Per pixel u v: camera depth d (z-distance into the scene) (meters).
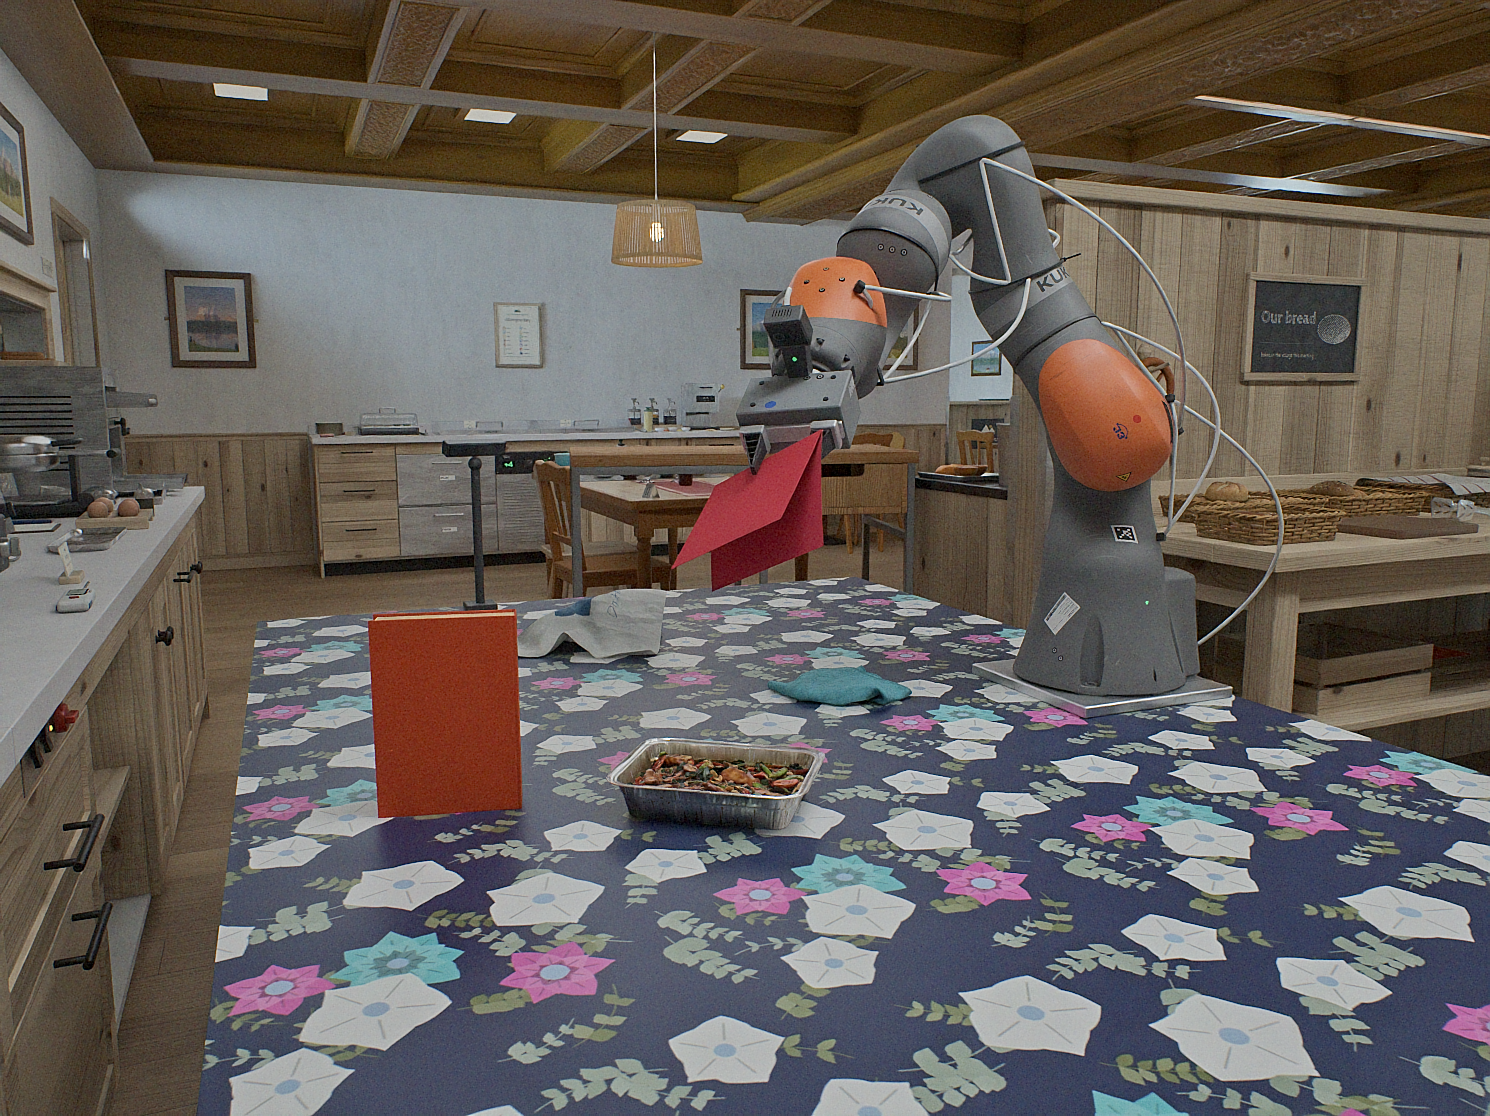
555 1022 0.745
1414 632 3.333
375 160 7.154
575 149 6.877
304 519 7.521
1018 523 2.819
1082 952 0.837
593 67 5.801
